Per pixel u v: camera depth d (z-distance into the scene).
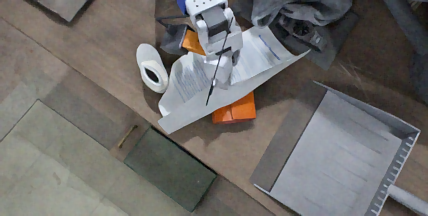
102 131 1.538
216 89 0.672
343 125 0.745
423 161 0.738
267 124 0.746
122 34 0.778
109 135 1.535
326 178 0.724
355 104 0.749
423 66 0.723
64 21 0.781
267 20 0.756
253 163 0.731
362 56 0.777
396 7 0.631
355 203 0.717
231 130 0.743
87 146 1.525
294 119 0.746
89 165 1.510
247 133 0.742
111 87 0.755
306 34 0.745
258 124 0.746
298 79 0.766
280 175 0.723
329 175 0.725
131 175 1.505
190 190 1.456
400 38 0.786
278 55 0.757
